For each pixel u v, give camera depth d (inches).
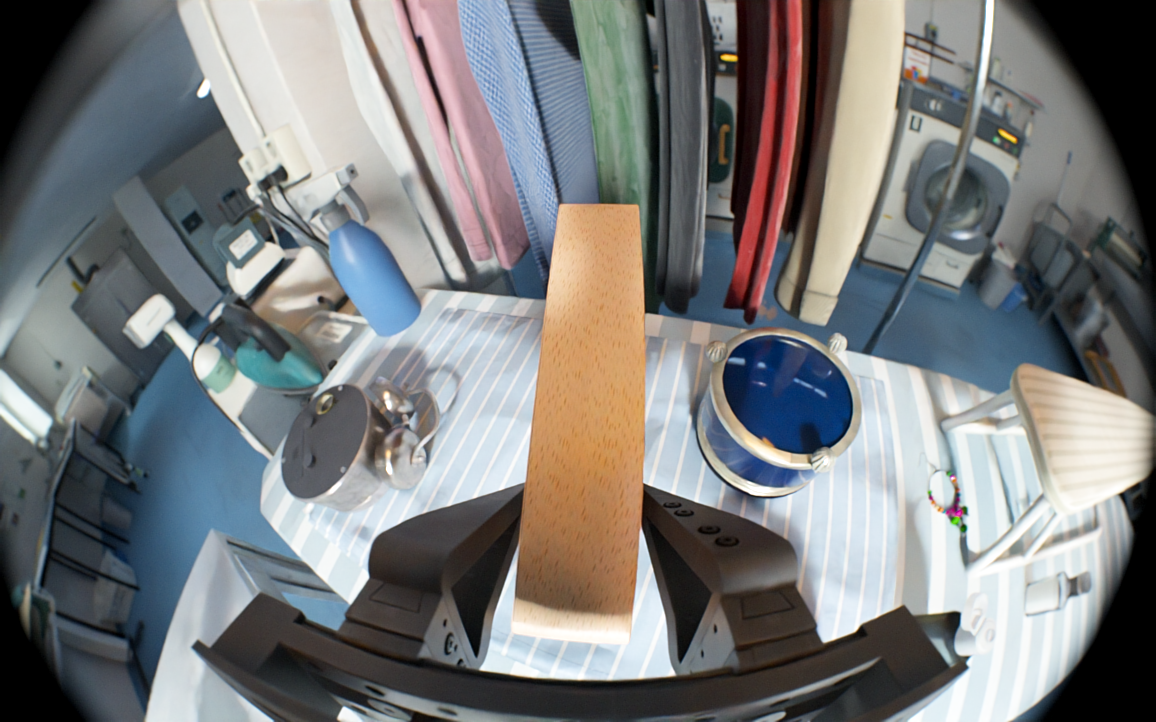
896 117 33.49
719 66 43.88
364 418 9.69
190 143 96.99
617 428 4.58
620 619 3.57
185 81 39.62
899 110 32.78
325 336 19.69
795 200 20.57
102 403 75.44
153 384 104.23
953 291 47.91
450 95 13.03
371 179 23.72
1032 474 4.64
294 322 22.37
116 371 93.50
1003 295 39.33
